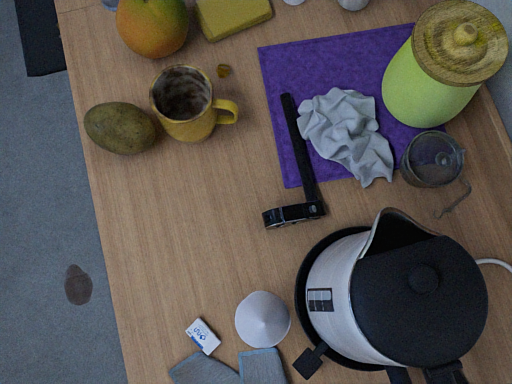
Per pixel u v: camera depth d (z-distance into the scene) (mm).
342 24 688
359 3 668
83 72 672
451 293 375
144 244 610
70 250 1508
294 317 586
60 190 1557
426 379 385
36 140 1601
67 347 1435
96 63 675
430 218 616
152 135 605
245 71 670
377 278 380
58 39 1691
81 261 1499
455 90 520
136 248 609
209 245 609
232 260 604
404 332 369
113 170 635
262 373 562
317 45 675
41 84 1653
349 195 624
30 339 1441
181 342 580
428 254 385
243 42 682
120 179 632
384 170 597
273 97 656
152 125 605
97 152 642
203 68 672
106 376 1414
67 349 1434
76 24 691
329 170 629
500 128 583
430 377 367
